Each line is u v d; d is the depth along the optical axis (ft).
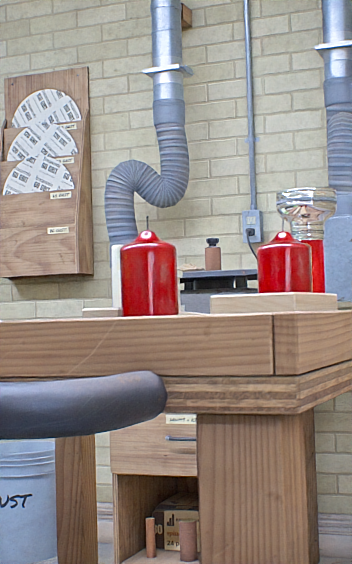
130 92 10.733
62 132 10.861
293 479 1.465
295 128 9.991
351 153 8.697
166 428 8.380
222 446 1.449
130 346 1.470
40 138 10.967
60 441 4.246
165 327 1.449
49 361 1.523
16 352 1.547
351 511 9.618
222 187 10.274
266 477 1.421
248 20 10.174
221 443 1.450
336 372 1.634
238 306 2.251
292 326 1.375
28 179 10.905
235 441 1.441
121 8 10.817
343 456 9.670
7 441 11.165
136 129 10.688
